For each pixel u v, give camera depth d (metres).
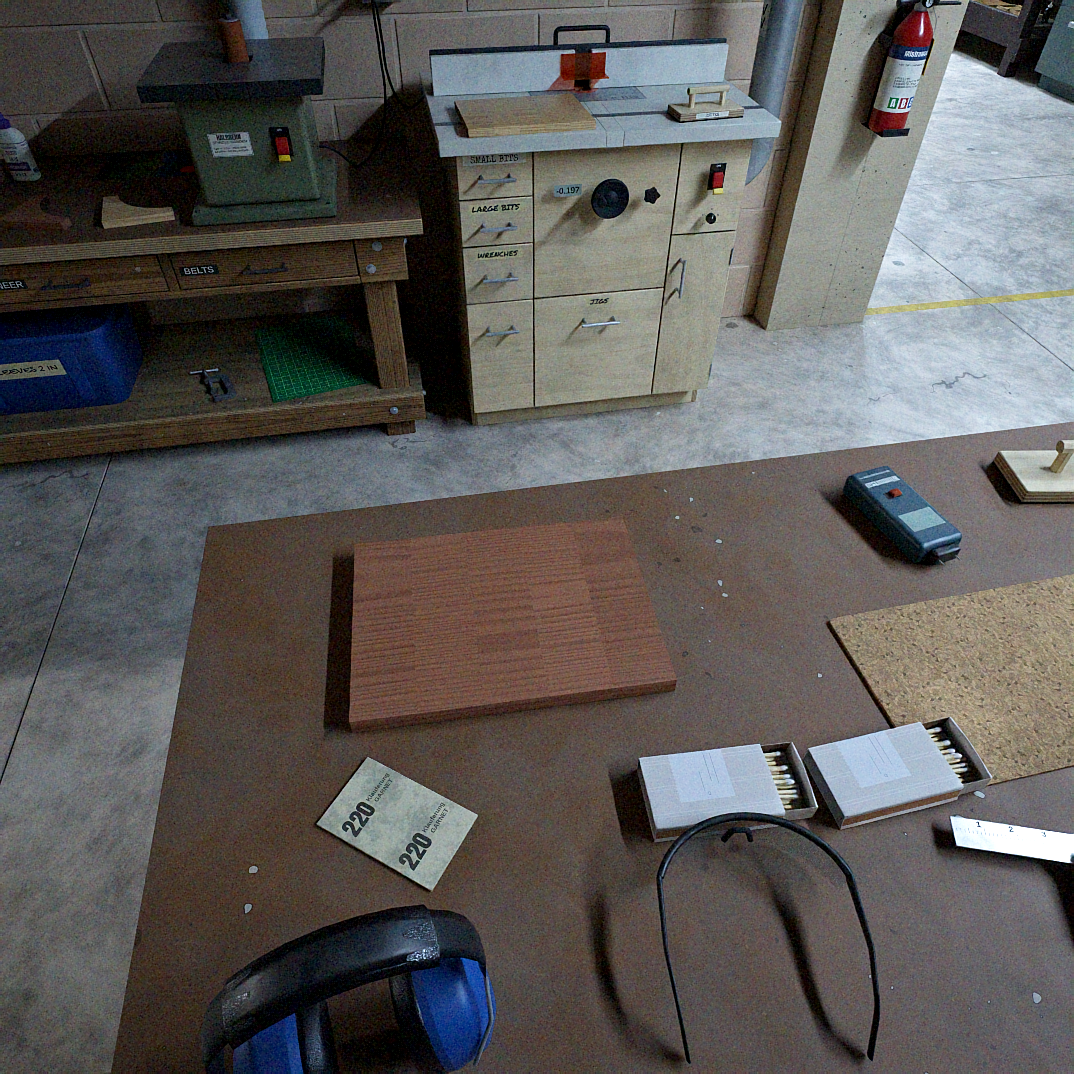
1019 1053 0.520
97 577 1.983
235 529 0.883
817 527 0.890
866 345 2.828
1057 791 0.657
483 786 0.658
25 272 1.838
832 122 2.396
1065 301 3.079
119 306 2.221
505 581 0.802
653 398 2.520
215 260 1.902
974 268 3.288
